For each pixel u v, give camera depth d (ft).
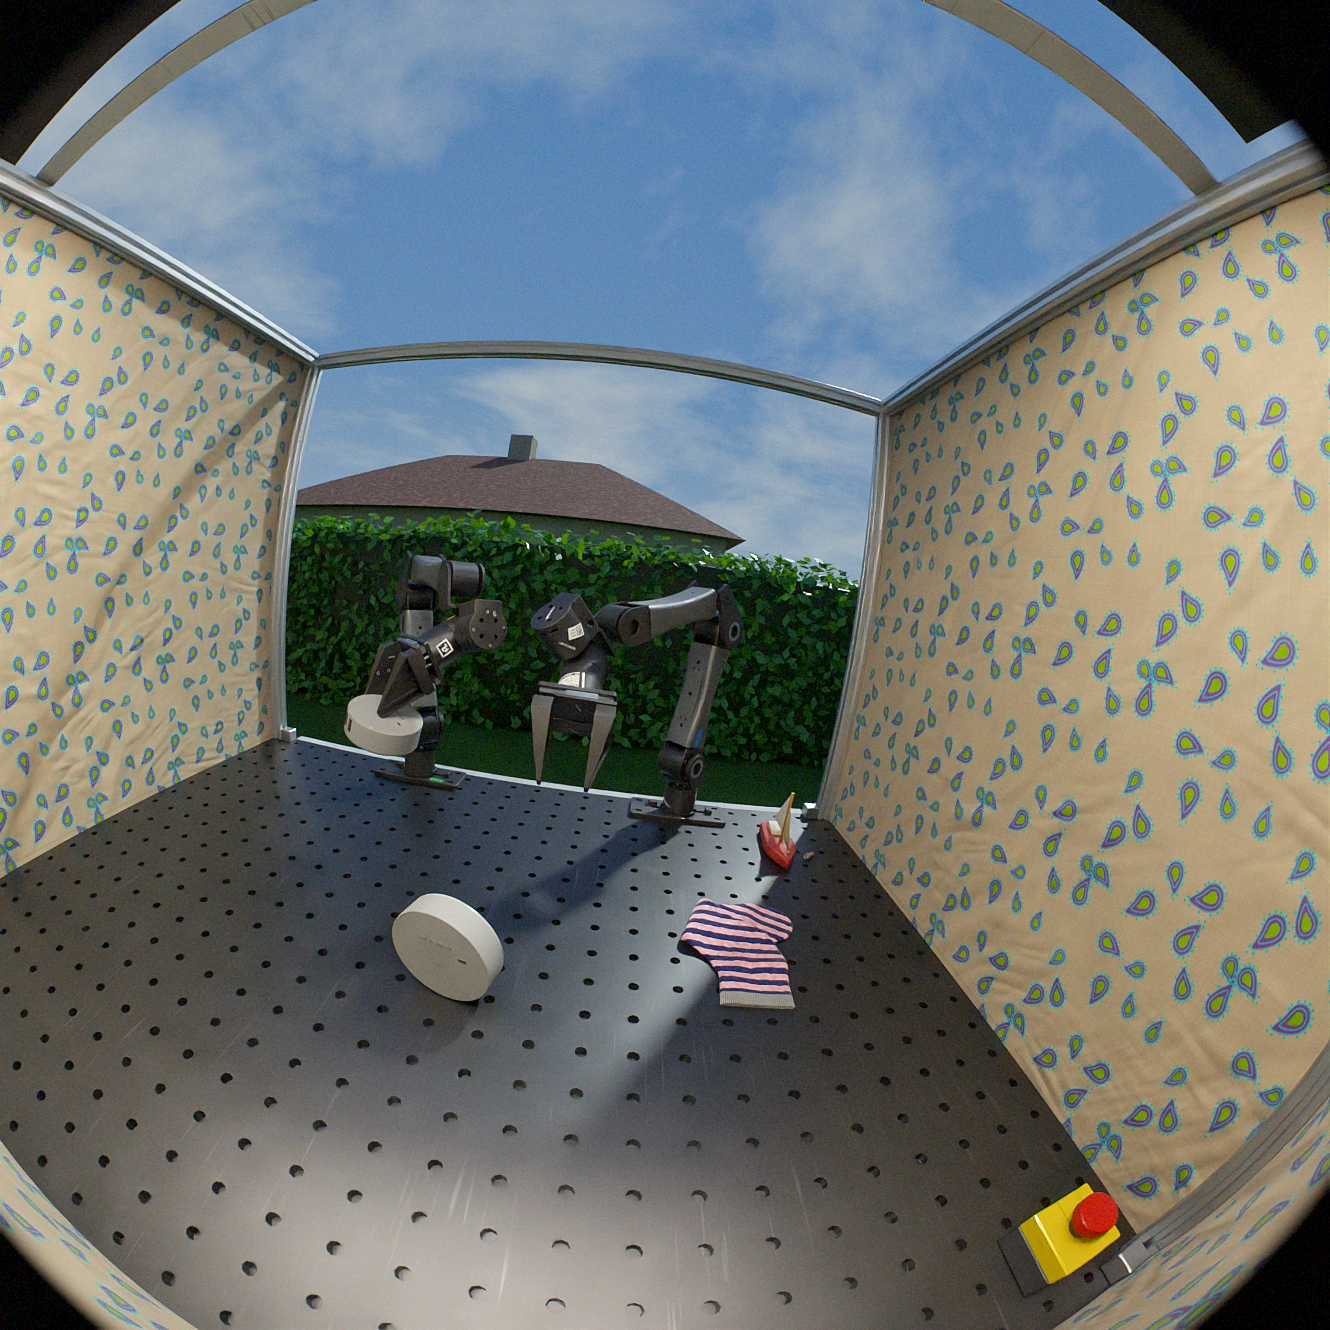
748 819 3.096
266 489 2.520
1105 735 1.090
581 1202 0.674
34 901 0.669
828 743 13.819
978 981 1.391
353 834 2.120
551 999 1.394
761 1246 0.555
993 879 1.502
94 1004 0.556
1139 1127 0.411
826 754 13.944
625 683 13.513
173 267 0.993
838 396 2.681
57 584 1.024
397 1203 0.544
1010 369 1.509
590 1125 0.920
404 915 1.257
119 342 0.945
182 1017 0.752
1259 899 0.397
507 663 13.384
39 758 0.952
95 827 1.269
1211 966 0.471
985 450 1.782
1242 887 0.463
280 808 2.135
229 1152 0.453
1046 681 1.407
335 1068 0.873
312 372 2.528
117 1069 0.436
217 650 2.319
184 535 1.864
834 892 2.262
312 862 1.791
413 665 1.997
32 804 0.877
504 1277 0.427
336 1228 0.409
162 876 1.282
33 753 0.915
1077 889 1.067
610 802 3.105
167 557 1.763
